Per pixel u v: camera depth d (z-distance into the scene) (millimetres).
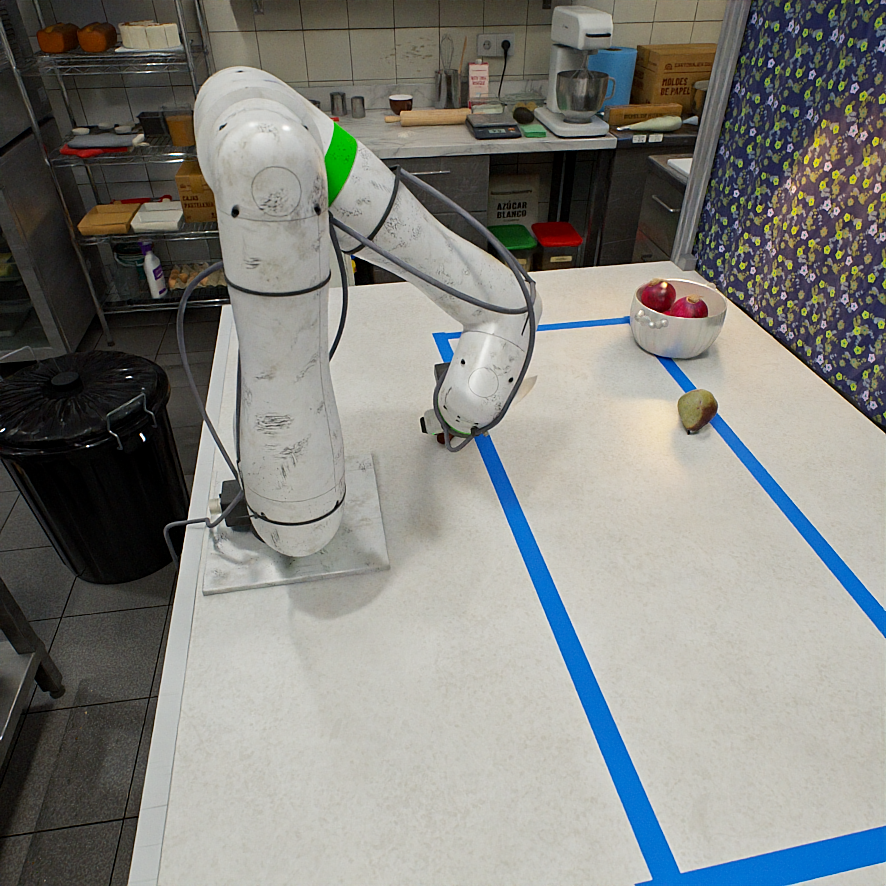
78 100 2938
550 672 894
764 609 975
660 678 887
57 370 1863
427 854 720
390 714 848
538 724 836
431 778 784
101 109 2972
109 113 2986
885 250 1269
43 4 2717
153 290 3062
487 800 764
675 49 2962
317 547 842
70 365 1885
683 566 1040
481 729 832
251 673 894
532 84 3152
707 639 934
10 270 2757
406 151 2607
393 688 876
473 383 934
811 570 1033
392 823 745
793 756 804
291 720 842
